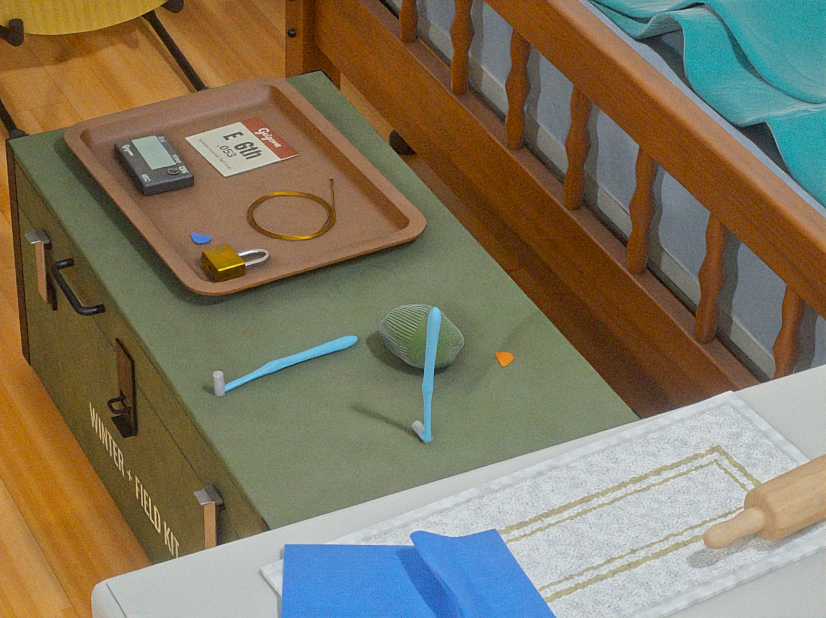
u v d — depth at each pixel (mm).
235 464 2406
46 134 2903
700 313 2588
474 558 1705
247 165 2851
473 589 1677
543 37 2747
